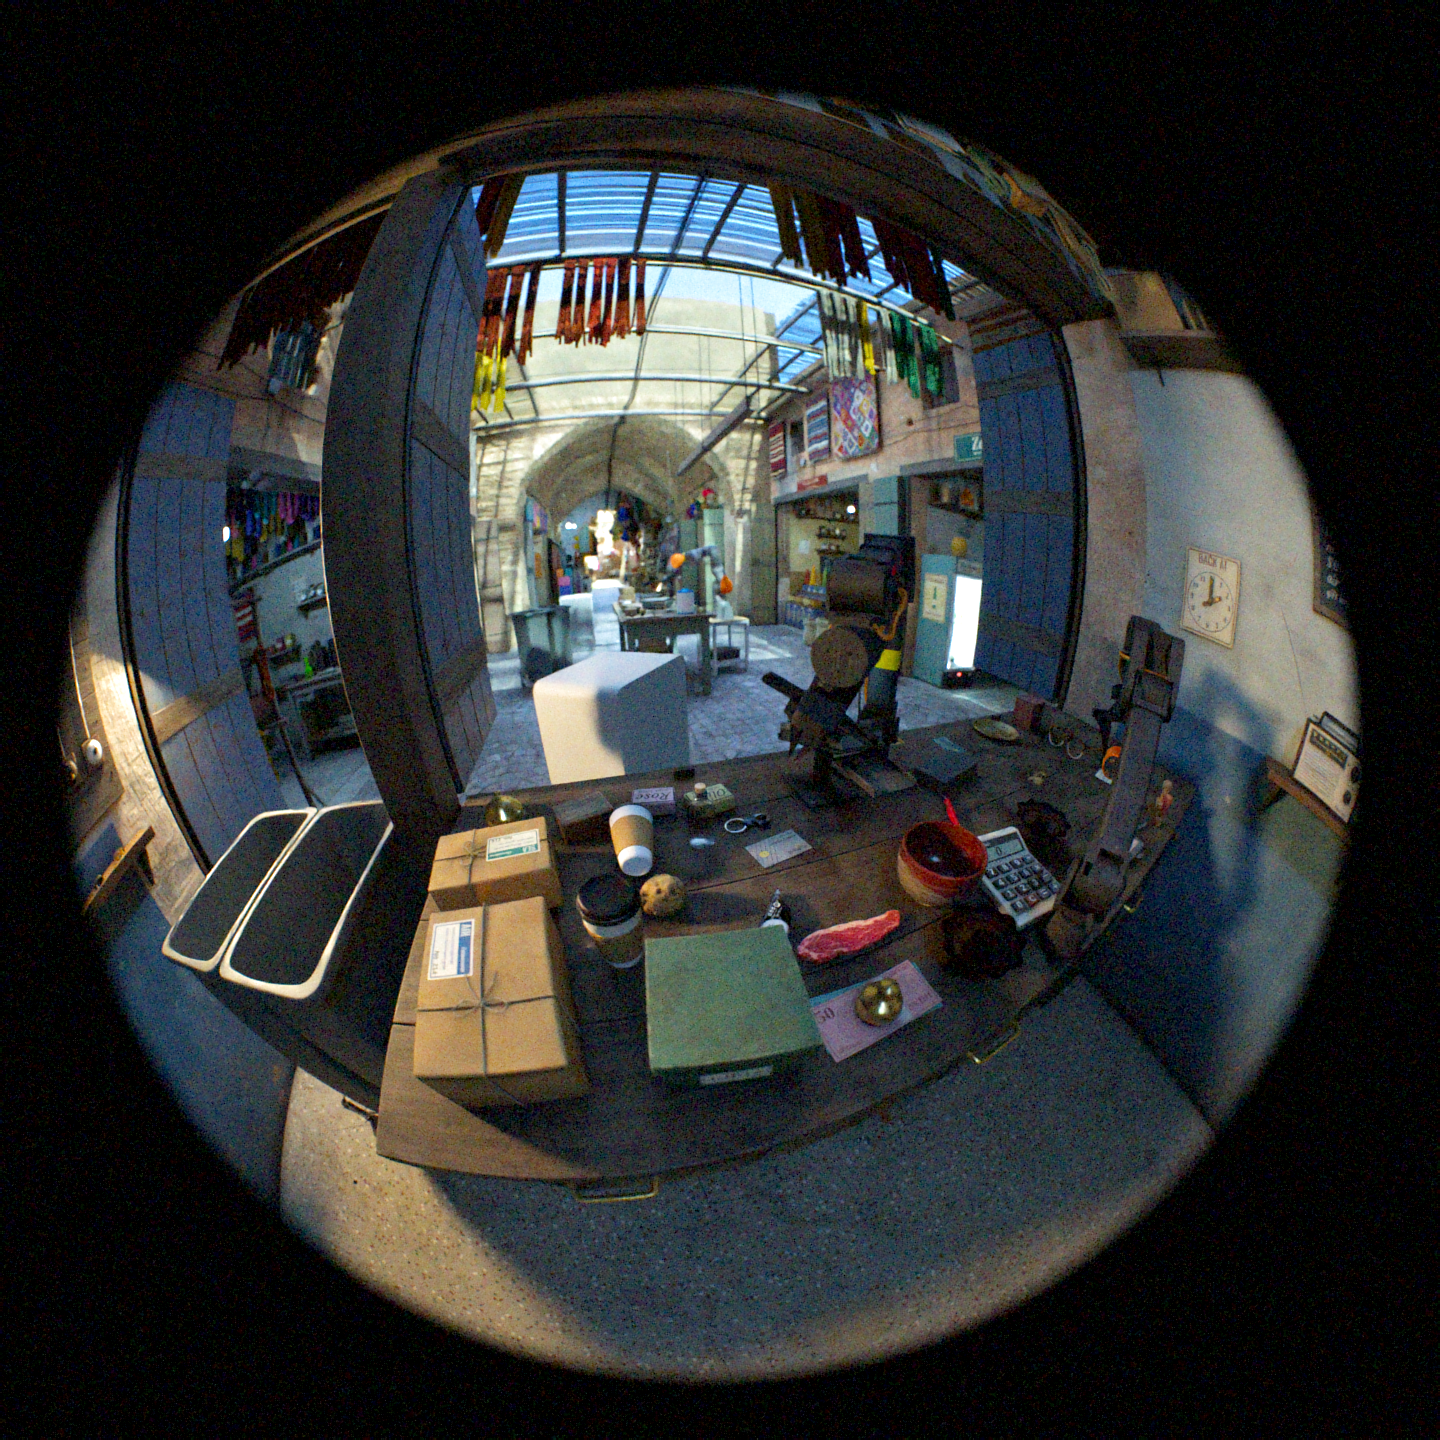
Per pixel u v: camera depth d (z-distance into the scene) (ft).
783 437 18.982
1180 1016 1.286
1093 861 0.978
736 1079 0.851
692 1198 1.705
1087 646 3.055
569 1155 0.632
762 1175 1.899
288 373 2.467
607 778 2.570
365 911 1.435
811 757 2.763
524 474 18.149
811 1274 0.883
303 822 1.948
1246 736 1.175
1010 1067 2.299
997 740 2.892
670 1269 1.010
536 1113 0.741
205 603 1.708
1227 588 1.150
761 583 23.435
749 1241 1.281
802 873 1.745
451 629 2.388
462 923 1.111
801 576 23.931
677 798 2.349
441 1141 0.556
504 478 17.798
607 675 4.596
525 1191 1.543
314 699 9.585
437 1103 0.675
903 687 13.172
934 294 2.949
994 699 12.097
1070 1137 1.225
